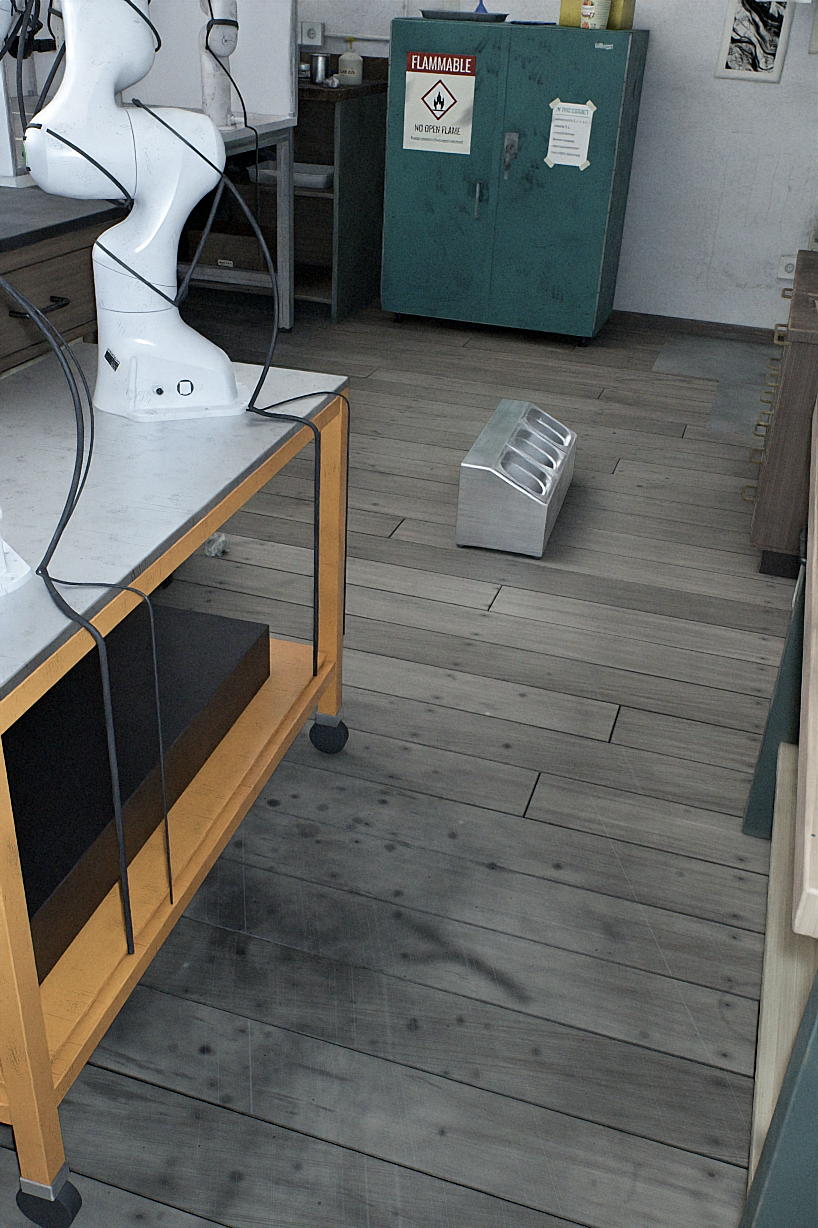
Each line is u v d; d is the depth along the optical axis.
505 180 4.396
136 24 1.441
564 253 4.449
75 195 1.461
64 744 1.563
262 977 1.634
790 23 4.316
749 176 4.596
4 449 1.455
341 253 4.676
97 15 1.421
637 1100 1.481
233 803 1.650
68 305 1.903
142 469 1.418
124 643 1.806
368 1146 1.404
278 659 1.980
